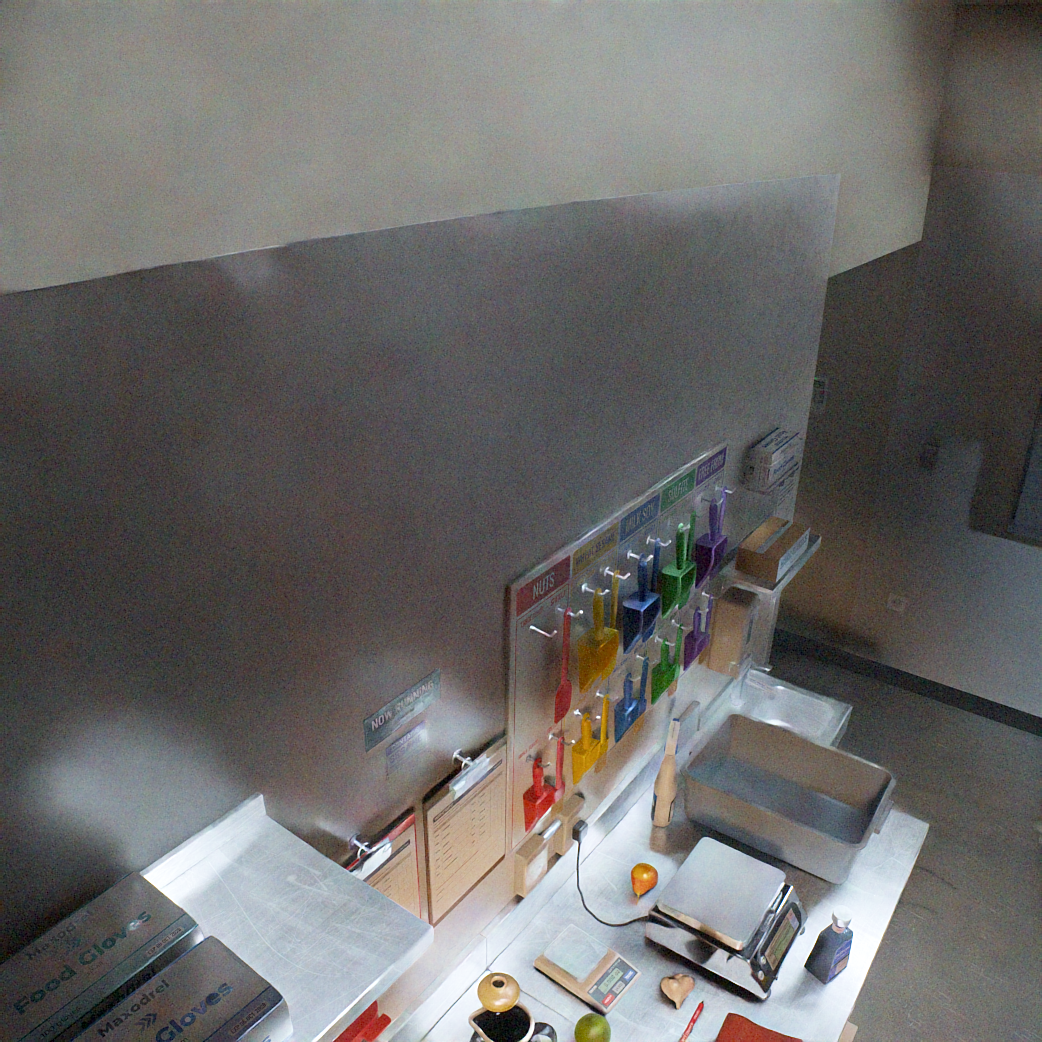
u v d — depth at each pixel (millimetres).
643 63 1397
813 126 2105
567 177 1311
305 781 1186
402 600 1257
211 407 902
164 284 817
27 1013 775
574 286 1402
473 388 1259
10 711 798
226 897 994
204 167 818
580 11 1223
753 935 1728
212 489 932
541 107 1213
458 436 1261
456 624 1386
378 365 1089
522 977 1773
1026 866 3115
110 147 735
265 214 892
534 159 1233
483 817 1583
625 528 1769
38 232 706
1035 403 3374
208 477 923
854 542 4073
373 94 962
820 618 4317
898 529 3915
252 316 913
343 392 1053
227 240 864
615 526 1729
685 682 2377
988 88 3086
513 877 1822
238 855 1054
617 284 1511
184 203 812
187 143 795
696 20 1500
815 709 2710
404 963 934
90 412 791
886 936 2861
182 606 939
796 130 2018
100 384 791
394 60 971
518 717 1615
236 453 946
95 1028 766
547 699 1692
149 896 912
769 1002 1707
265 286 916
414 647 1311
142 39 728
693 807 2166
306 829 1215
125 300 788
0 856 823
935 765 3652
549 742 1752
